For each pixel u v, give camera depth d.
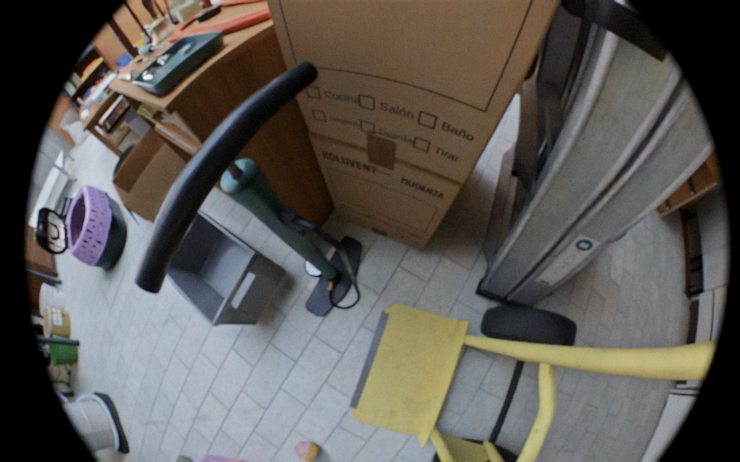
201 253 0.656
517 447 0.515
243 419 0.552
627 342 0.591
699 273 0.650
